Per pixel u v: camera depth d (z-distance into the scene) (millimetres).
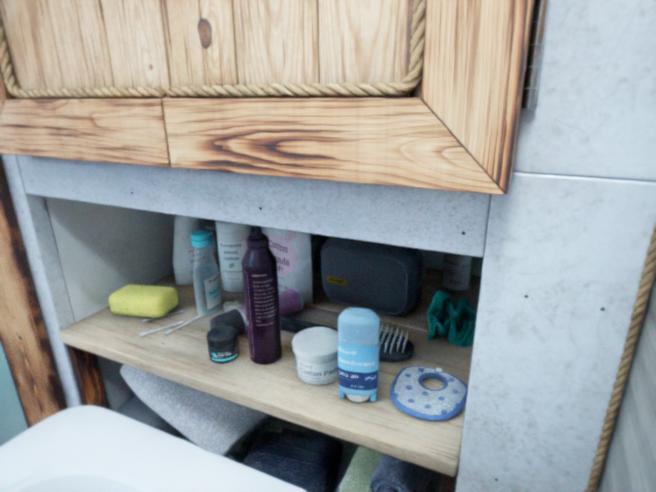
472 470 481
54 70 522
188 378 635
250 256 604
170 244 971
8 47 544
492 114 320
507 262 393
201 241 757
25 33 524
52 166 626
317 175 398
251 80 413
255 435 904
